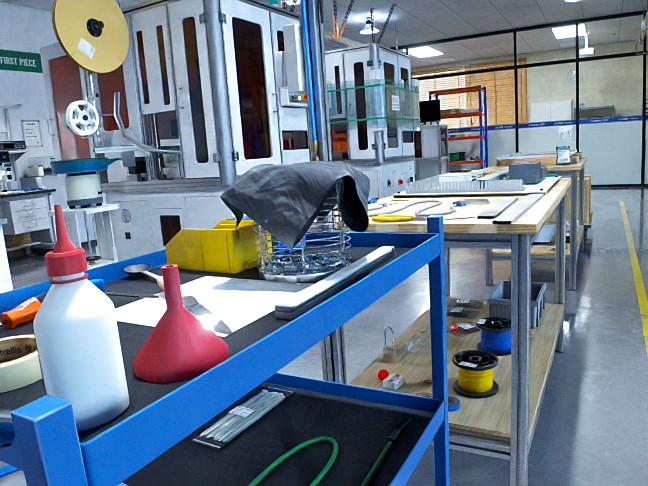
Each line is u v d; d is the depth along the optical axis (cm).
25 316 65.1
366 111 494.1
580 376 212.4
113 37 299.1
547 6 805.2
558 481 147.9
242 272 86.7
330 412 104.5
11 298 72.4
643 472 147.9
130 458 33.5
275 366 48.3
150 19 303.5
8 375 45.1
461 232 123.7
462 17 851.5
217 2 284.2
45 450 28.2
